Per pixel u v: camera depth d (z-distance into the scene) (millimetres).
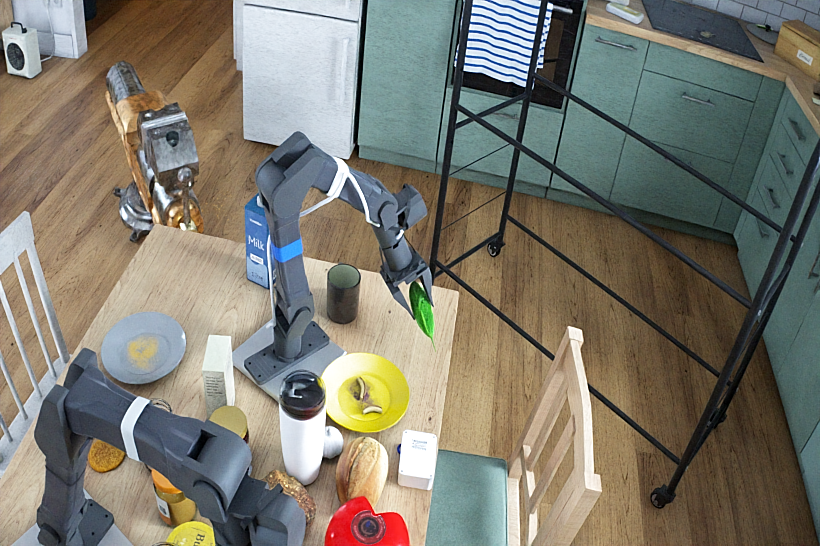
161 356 1473
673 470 2442
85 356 828
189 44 4405
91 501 1173
